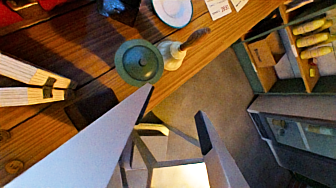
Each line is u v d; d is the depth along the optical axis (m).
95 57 0.283
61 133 0.259
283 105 1.536
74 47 0.267
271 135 1.715
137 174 1.206
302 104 1.407
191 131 1.462
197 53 0.400
